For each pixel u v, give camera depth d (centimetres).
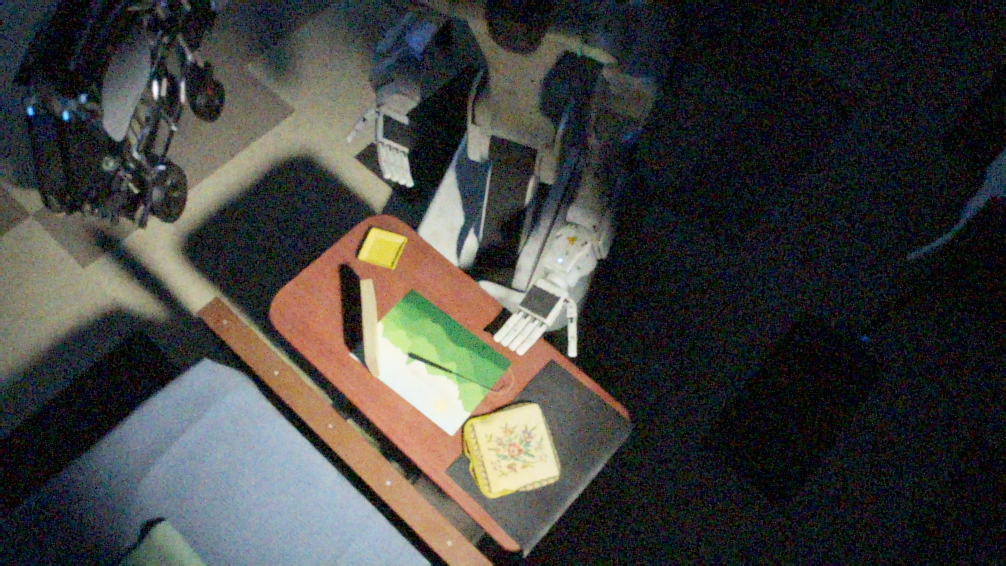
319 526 149.2
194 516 149.3
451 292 167.8
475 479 149.4
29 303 242.3
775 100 287.4
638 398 233.6
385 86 162.0
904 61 297.9
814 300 250.2
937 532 218.1
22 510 148.6
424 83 286.5
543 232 208.4
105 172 265.0
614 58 132.2
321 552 147.2
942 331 246.4
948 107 288.1
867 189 270.4
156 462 153.5
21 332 237.8
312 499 151.3
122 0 206.0
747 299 249.7
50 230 254.2
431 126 277.7
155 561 143.8
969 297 197.4
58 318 240.3
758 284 252.3
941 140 281.1
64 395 229.2
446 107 281.7
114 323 240.0
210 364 163.9
